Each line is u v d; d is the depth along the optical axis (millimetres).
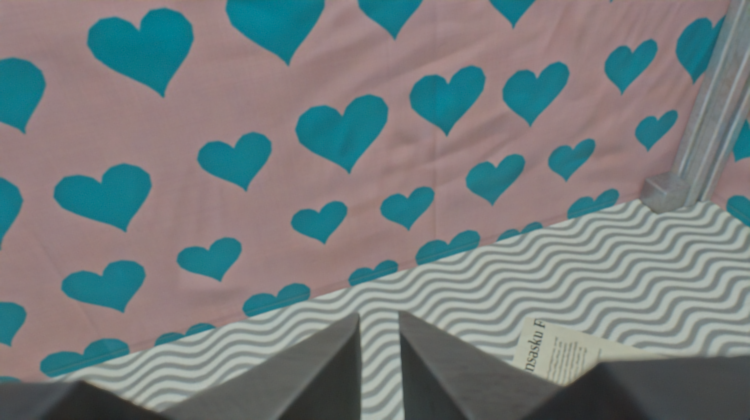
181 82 299
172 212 348
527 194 452
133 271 366
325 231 402
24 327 364
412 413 76
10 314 354
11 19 254
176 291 389
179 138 319
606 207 500
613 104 422
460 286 439
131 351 410
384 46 327
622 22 376
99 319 381
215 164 337
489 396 52
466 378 58
